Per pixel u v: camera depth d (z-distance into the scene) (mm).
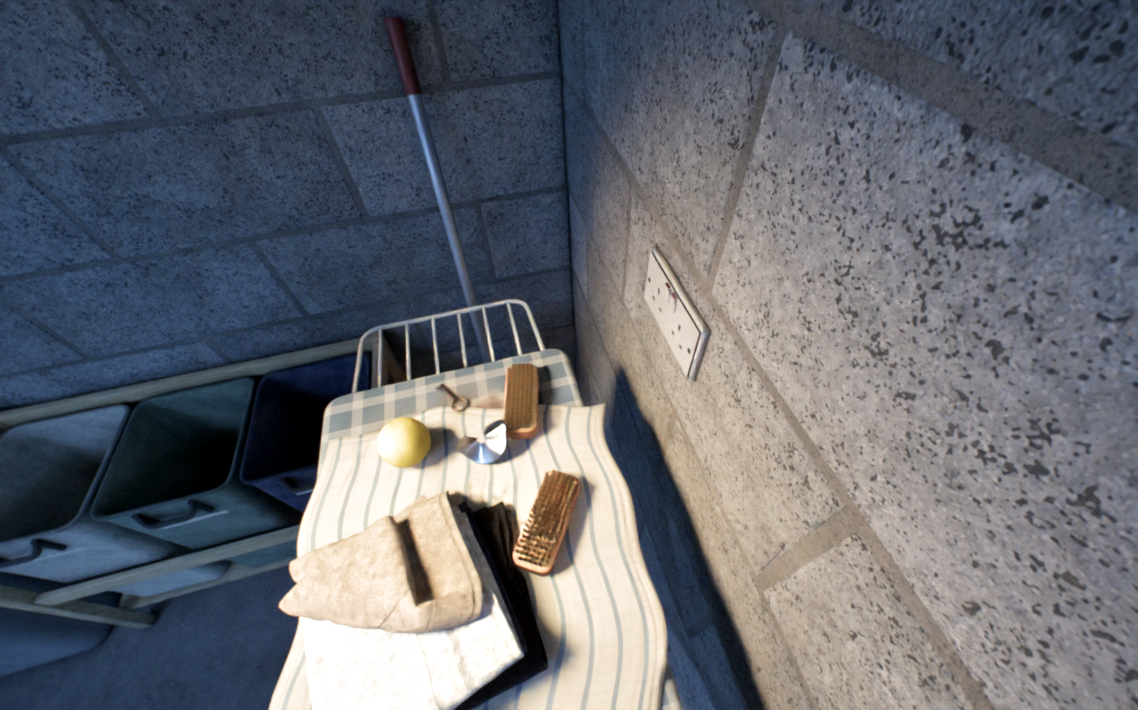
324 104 730
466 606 427
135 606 1169
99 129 675
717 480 510
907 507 248
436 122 797
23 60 597
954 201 187
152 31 610
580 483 572
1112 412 152
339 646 425
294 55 671
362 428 628
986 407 193
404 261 996
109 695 1129
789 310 310
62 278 821
